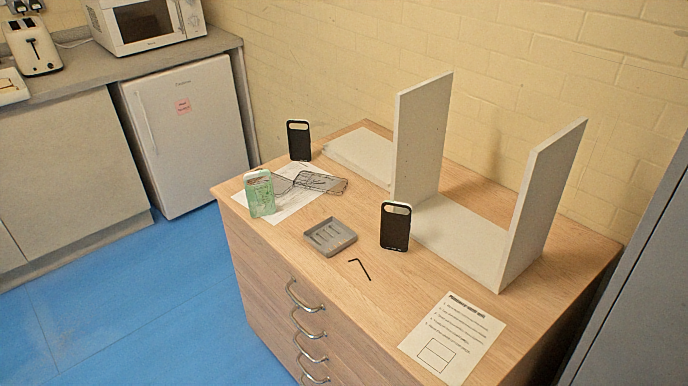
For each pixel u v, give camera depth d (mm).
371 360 1064
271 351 1867
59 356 1874
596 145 1139
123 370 1815
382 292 1081
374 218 1301
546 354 1224
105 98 2007
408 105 1072
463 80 1366
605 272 1264
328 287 1098
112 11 1966
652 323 731
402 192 1233
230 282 2175
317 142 1652
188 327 1973
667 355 734
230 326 1971
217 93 2332
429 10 1354
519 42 1180
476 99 1359
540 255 1166
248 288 1630
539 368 1256
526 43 1166
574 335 1443
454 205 1315
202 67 2213
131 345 1907
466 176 1456
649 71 981
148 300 2100
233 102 2420
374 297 1070
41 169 1964
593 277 1102
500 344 960
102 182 2172
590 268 1125
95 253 2360
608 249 1177
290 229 1272
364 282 1108
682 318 689
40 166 1956
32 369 1829
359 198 1378
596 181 1179
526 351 945
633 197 1123
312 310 1138
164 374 1796
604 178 1159
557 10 1074
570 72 1112
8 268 2061
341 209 1338
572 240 1207
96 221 2241
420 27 1406
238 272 1644
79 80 1896
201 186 2529
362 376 1149
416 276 1119
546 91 1180
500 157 1382
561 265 1136
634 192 1115
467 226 1240
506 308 1034
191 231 2480
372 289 1090
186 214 2599
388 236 1183
